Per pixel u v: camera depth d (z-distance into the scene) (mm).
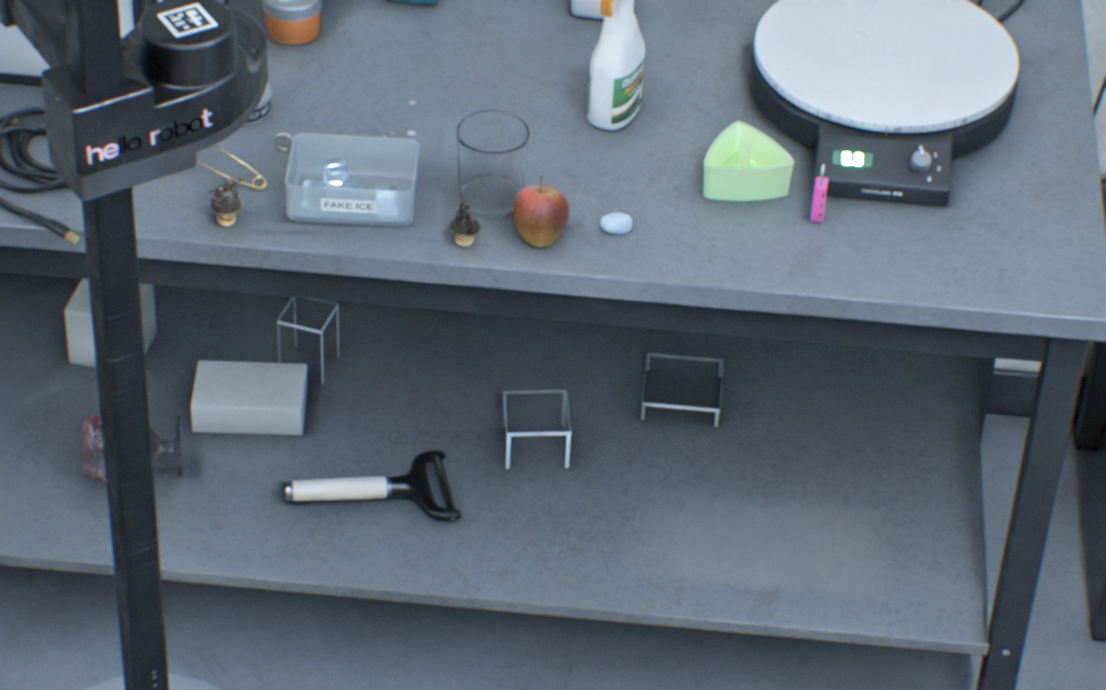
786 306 2945
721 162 3094
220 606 3601
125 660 2825
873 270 2969
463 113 3164
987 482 3848
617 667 3546
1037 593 3682
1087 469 3878
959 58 3178
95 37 2323
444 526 3387
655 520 3411
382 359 3628
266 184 3037
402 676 3518
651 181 3078
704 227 3016
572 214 3024
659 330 3697
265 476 3444
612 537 3385
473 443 3507
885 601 3318
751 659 3567
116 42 2338
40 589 3612
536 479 3460
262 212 3004
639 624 3607
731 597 3313
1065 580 3703
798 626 3280
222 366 3534
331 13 3314
